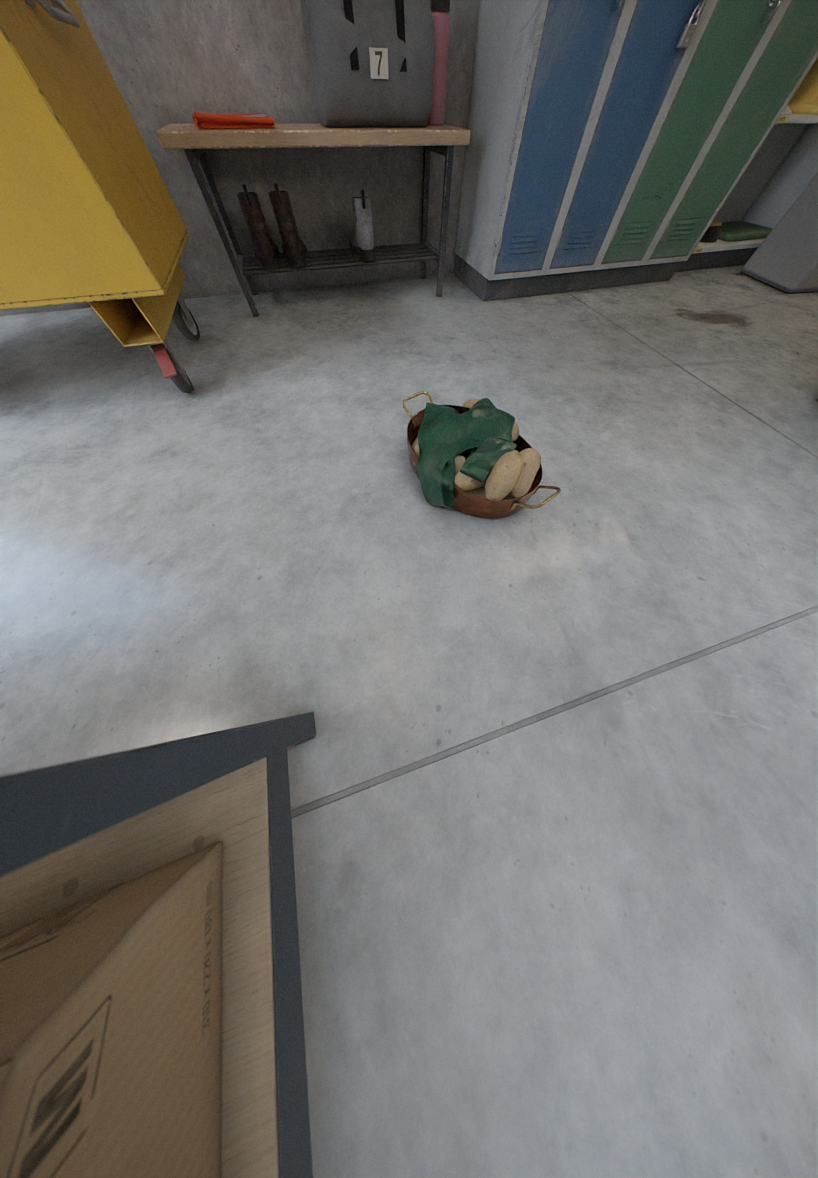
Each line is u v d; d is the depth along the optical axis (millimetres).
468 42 944
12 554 577
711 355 1048
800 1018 299
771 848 365
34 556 575
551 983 308
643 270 1375
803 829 375
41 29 472
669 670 476
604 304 1285
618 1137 263
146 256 613
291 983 229
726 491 692
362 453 747
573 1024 295
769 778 403
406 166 1128
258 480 692
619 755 415
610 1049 288
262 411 838
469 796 389
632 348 1069
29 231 533
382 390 902
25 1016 141
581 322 1183
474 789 393
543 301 1295
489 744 420
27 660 473
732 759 414
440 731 427
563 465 733
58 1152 124
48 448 743
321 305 1242
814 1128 267
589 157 976
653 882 349
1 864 98
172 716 433
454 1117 268
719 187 1160
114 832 252
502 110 914
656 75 868
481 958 317
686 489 694
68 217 532
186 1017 180
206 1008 193
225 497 663
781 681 469
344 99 837
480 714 440
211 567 567
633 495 681
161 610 520
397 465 725
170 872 219
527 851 361
